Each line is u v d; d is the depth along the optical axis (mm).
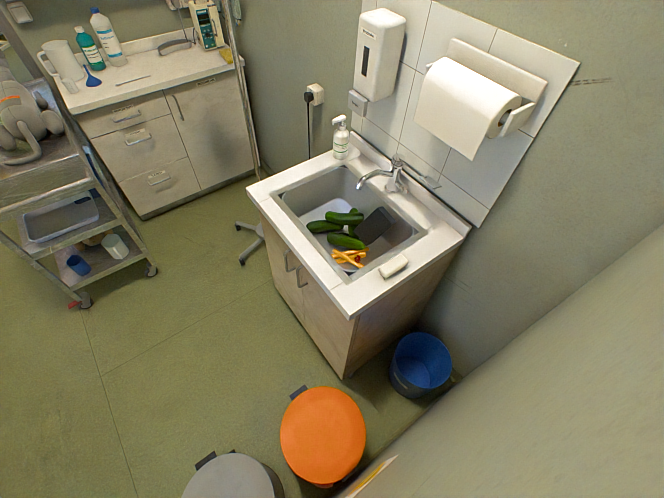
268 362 1690
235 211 2297
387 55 939
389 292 1007
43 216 1578
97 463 1420
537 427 196
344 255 1180
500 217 977
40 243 1486
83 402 1559
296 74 1536
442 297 1409
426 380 1652
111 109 1620
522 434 206
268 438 1490
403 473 438
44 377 1621
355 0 1045
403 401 1595
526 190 871
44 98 1535
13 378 1615
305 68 1452
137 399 1573
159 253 2073
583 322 383
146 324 1795
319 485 1076
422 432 744
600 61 627
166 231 2178
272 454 1454
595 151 702
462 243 1158
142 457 1436
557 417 185
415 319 1614
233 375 1648
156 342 1738
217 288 1936
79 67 1625
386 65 962
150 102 1704
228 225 2221
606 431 131
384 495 402
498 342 1247
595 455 122
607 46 609
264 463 1434
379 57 928
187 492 1034
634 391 142
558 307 858
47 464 1413
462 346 1457
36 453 1436
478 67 791
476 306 1254
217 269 2013
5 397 1564
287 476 1408
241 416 1540
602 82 639
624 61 600
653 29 552
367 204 1277
